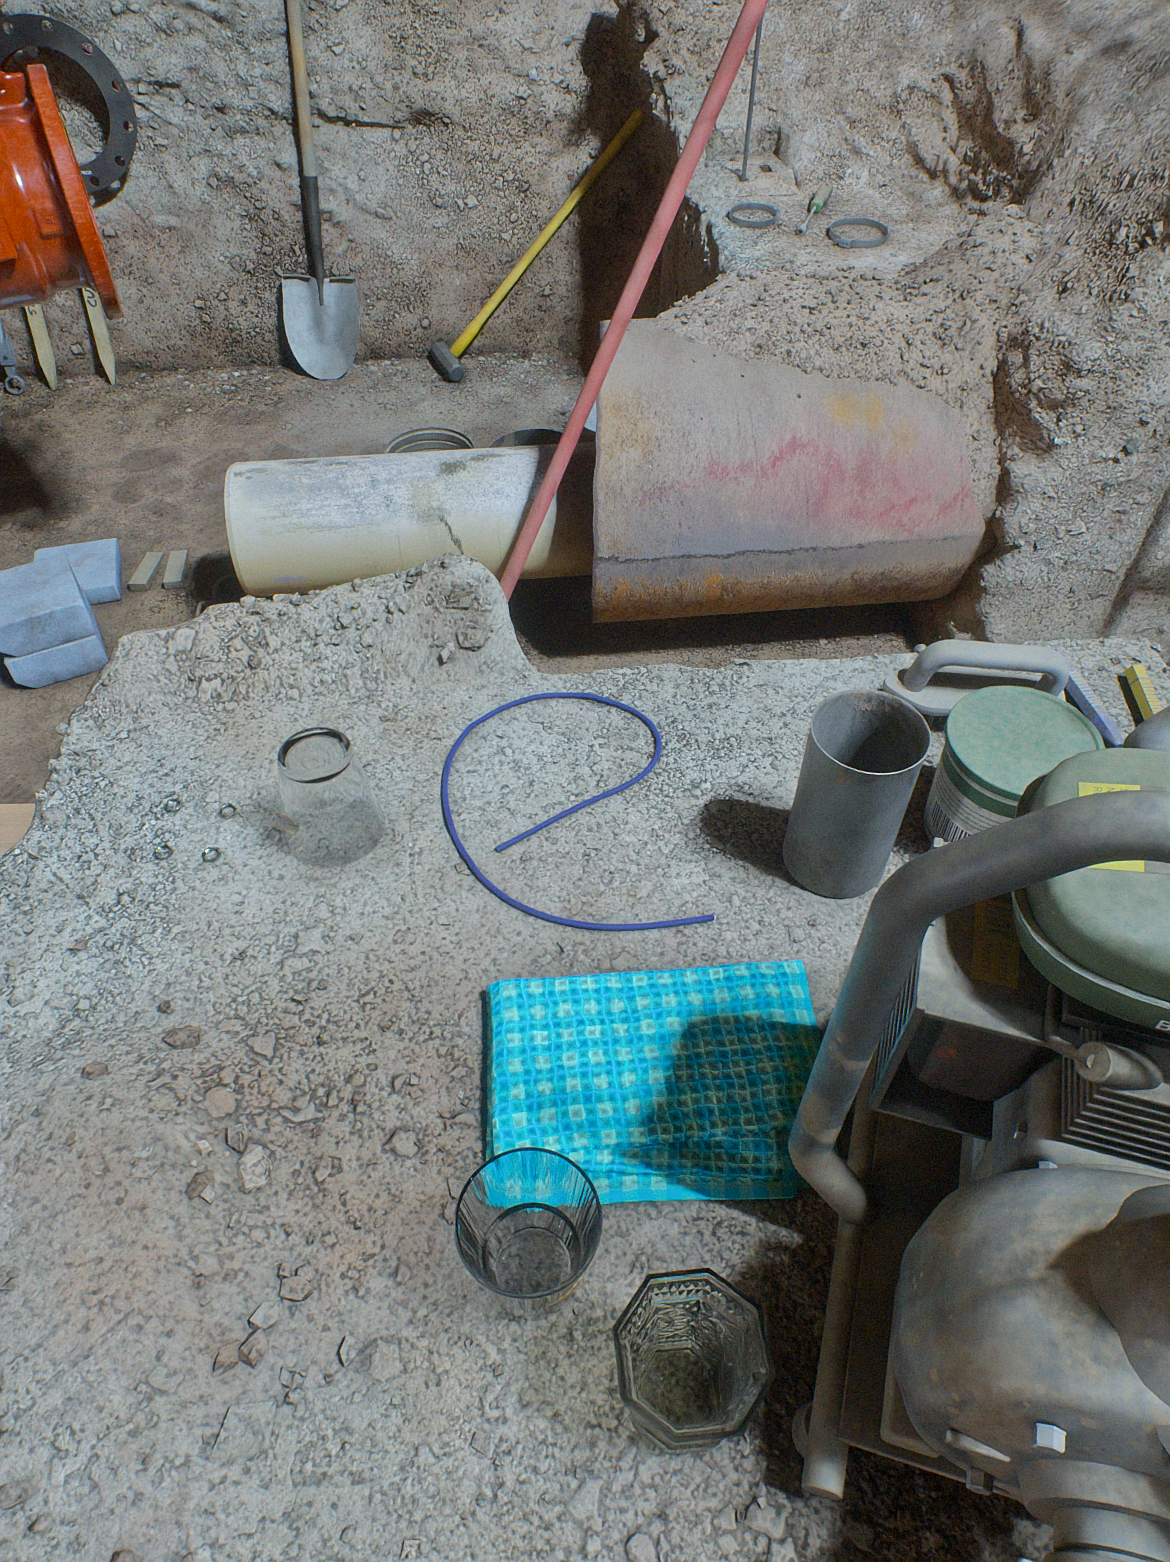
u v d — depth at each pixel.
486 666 1.042
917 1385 0.497
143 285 3.159
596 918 0.861
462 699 1.025
